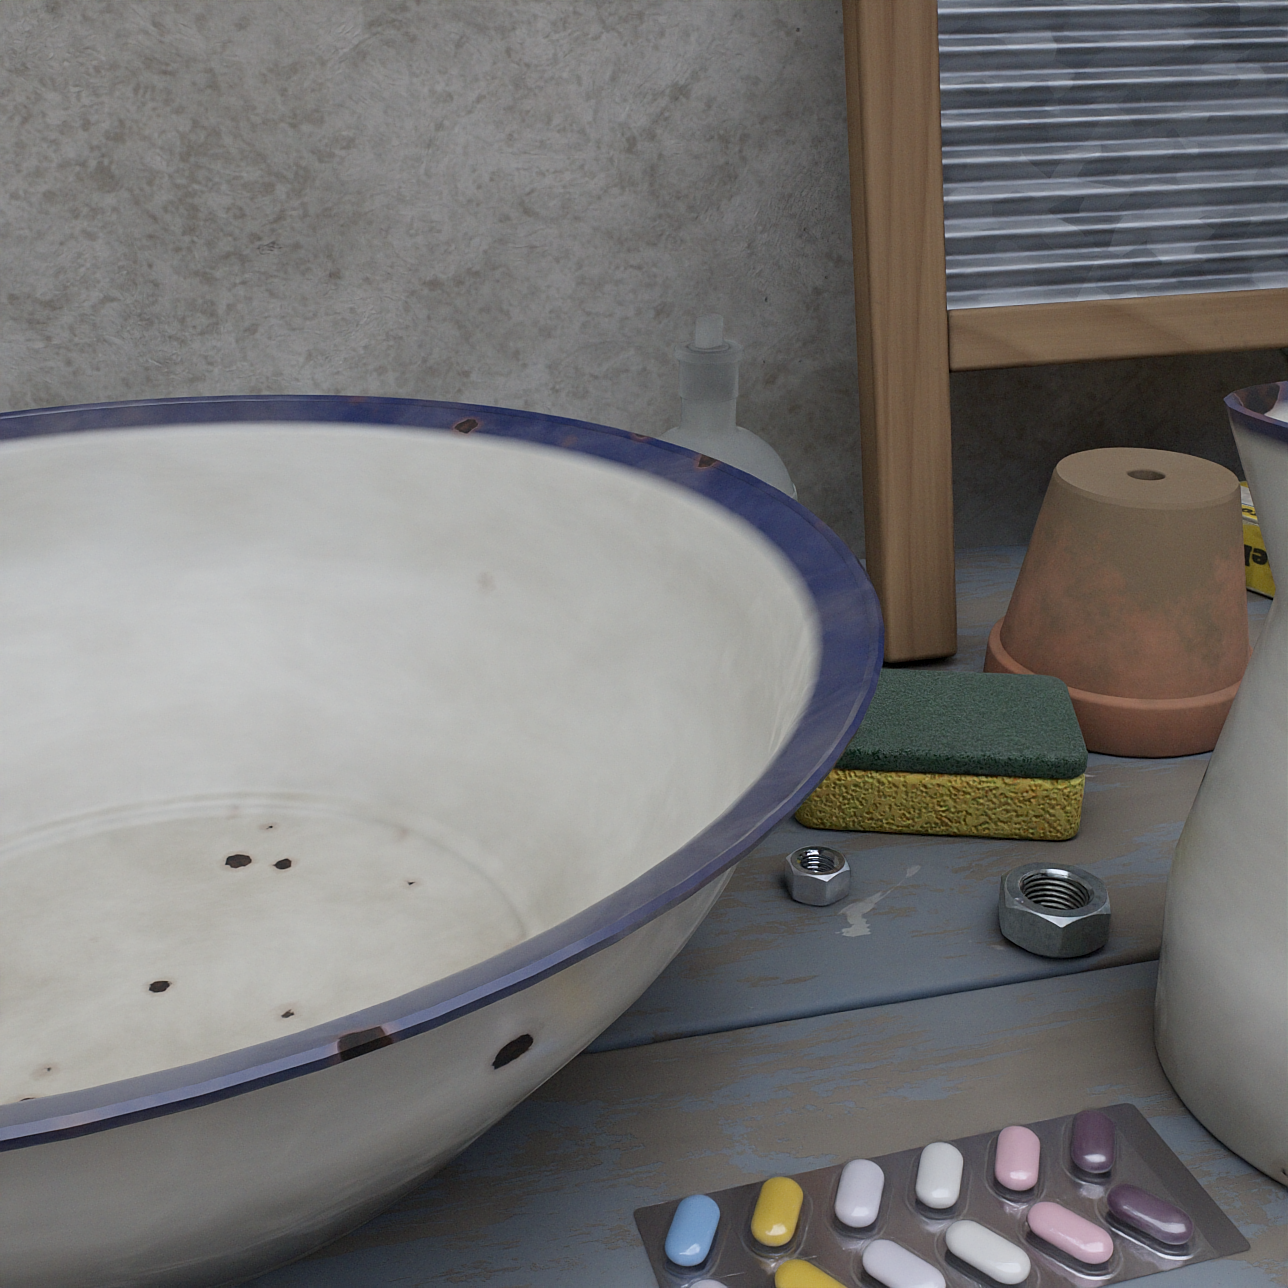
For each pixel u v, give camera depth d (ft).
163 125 2.027
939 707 1.709
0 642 1.680
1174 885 1.252
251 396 1.790
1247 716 1.164
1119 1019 1.366
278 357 2.184
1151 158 2.001
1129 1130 1.235
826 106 2.222
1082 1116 1.224
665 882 0.843
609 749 1.503
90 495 1.734
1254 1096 1.166
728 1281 1.099
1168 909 1.264
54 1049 1.326
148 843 1.638
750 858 1.621
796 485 2.459
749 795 0.945
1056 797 1.616
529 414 1.707
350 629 1.733
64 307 2.090
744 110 2.197
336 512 1.755
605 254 2.234
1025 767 1.606
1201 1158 1.207
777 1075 1.302
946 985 1.421
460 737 1.648
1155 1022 1.319
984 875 1.586
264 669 1.734
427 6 2.043
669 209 2.230
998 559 2.411
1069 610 1.812
